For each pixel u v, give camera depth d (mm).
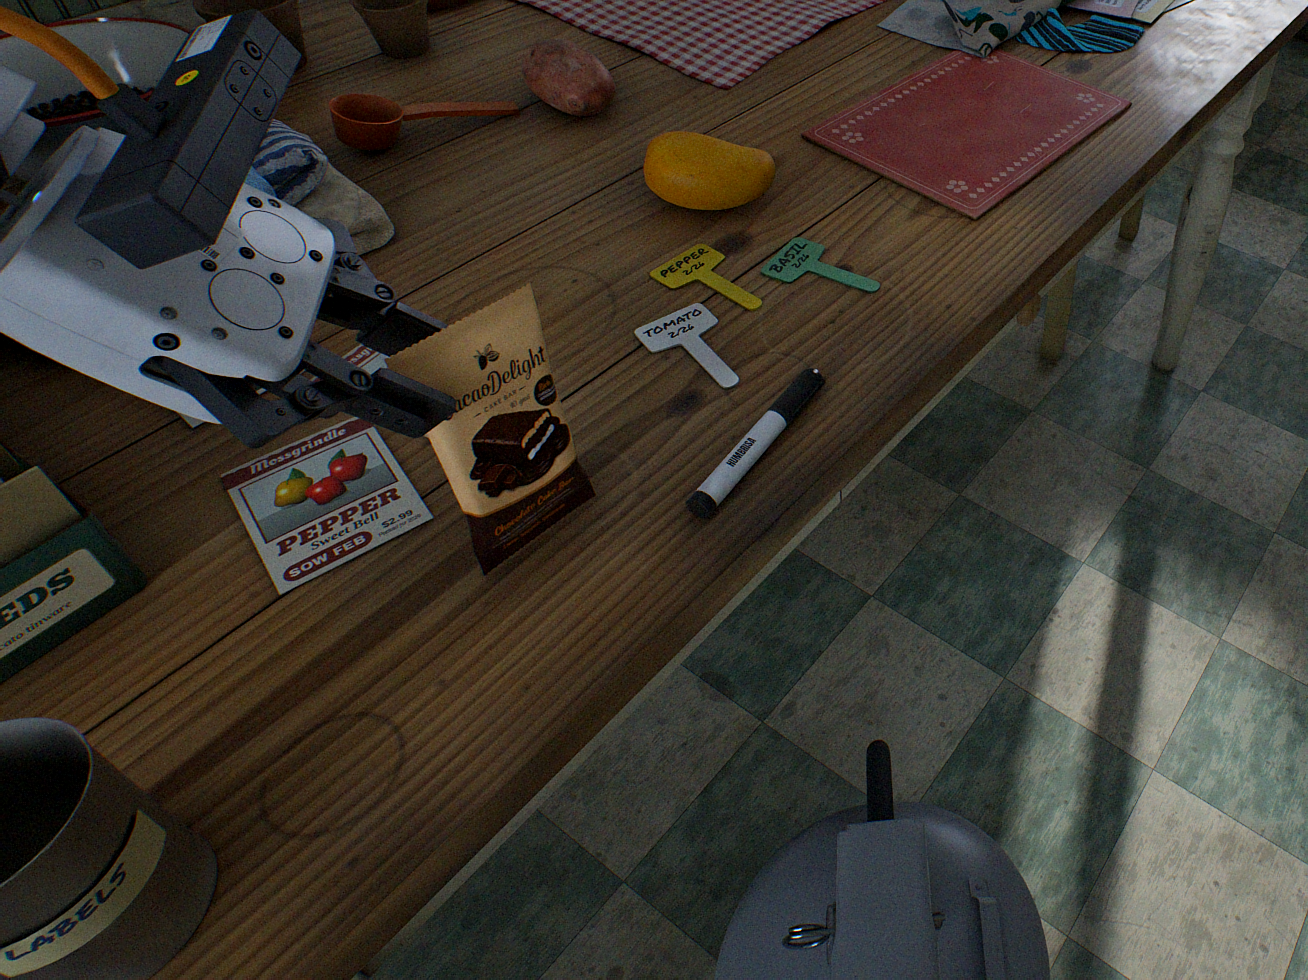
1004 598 1450
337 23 1061
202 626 538
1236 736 1321
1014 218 902
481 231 818
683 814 1183
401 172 869
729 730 1265
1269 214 2290
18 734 394
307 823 469
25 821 419
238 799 474
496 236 815
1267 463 1700
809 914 574
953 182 928
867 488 1581
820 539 1499
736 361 731
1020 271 843
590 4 1145
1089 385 1806
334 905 445
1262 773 1286
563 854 1138
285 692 515
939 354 756
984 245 867
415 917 558
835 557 1477
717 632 1367
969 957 565
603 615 566
